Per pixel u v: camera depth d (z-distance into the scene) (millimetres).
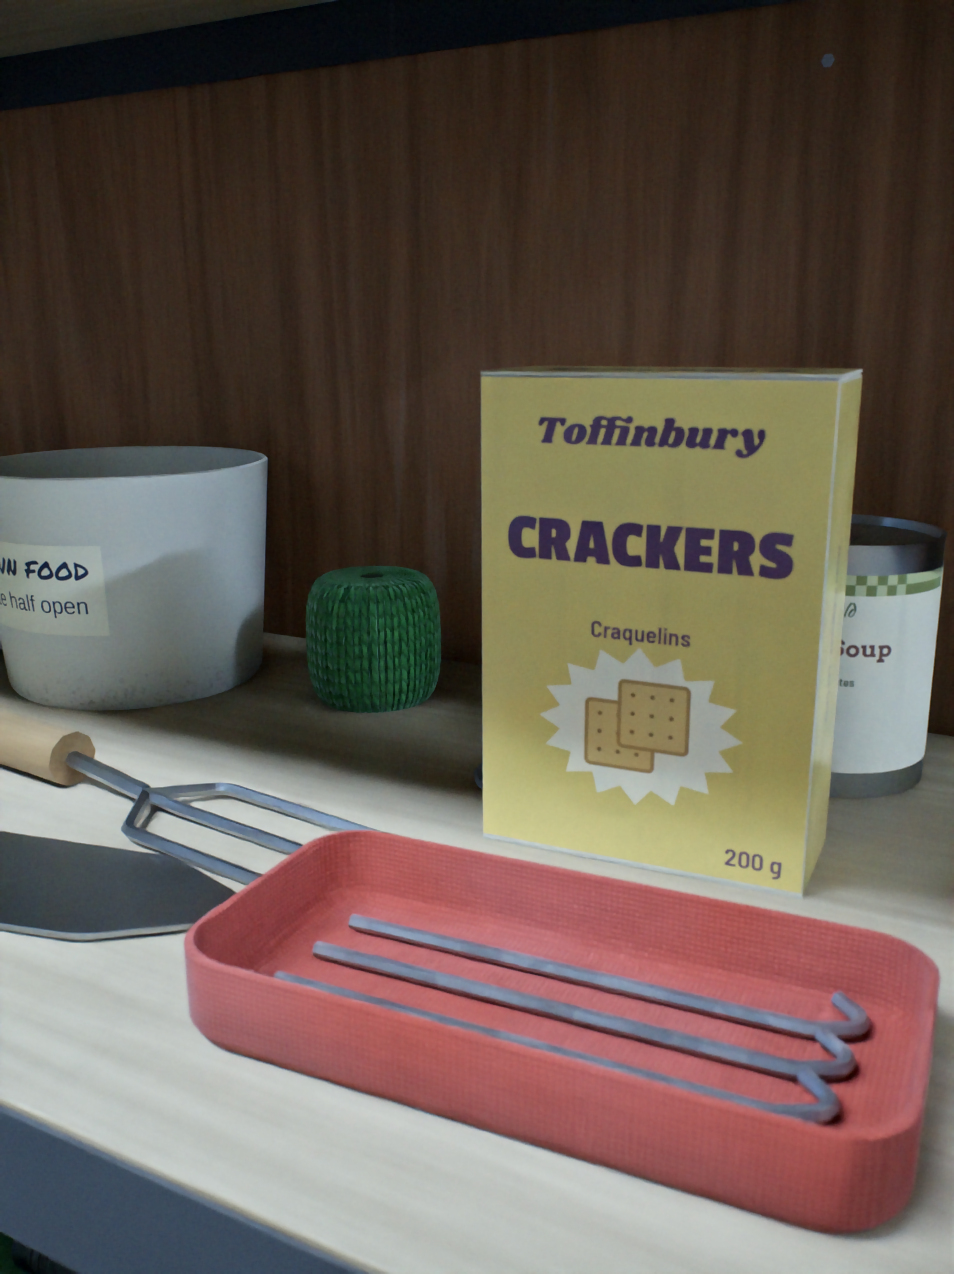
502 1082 296
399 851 413
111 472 756
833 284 588
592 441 420
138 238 801
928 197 557
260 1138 304
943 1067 331
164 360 815
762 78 581
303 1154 298
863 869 451
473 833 485
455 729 611
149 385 827
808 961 356
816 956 355
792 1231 272
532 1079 292
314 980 361
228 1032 334
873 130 562
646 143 617
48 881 438
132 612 626
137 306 816
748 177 596
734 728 423
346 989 356
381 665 622
